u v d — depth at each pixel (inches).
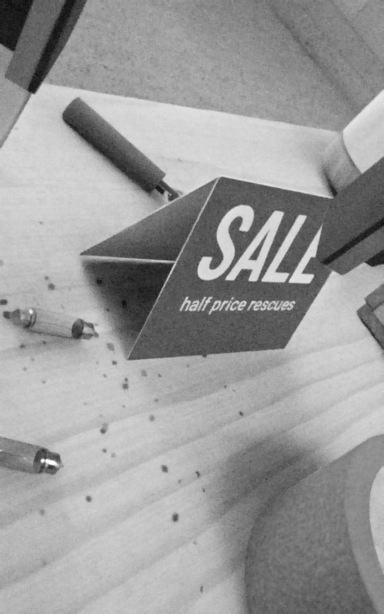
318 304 15.30
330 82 117.53
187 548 9.08
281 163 18.86
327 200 11.10
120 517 8.74
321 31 118.73
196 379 11.25
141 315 11.38
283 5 122.56
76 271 11.05
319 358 13.95
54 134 13.02
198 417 10.73
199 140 16.63
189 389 10.99
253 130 19.06
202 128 17.14
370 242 6.03
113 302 11.15
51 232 11.26
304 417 12.42
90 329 9.96
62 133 13.21
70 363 9.79
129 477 9.21
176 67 81.33
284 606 8.54
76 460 8.85
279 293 11.96
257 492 10.52
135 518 8.87
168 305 10.25
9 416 8.64
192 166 15.61
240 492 10.30
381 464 9.39
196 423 10.62
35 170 11.99
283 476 11.11
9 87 6.07
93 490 8.73
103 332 10.58
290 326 12.91
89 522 8.42
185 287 10.24
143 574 8.44
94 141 13.44
